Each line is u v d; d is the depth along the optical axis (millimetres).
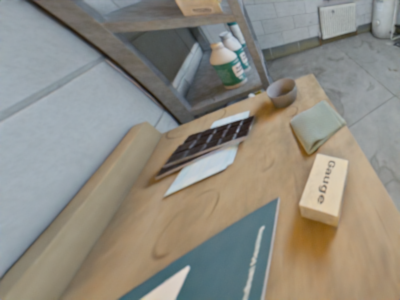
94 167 413
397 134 1422
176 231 364
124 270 343
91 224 371
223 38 751
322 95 652
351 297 293
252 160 449
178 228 367
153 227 375
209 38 1863
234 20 602
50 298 331
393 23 2940
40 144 366
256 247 323
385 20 3032
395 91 1898
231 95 711
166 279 316
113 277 340
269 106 604
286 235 340
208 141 480
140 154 463
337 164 390
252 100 632
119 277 339
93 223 373
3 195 330
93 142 421
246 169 433
